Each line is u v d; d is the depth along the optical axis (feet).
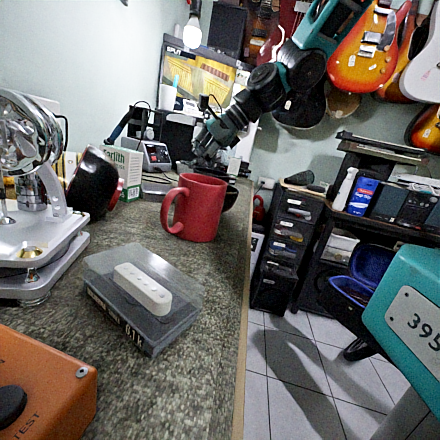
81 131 2.347
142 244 1.040
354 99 4.363
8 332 0.386
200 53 3.705
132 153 1.420
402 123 4.683
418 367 0.509
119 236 1.064
